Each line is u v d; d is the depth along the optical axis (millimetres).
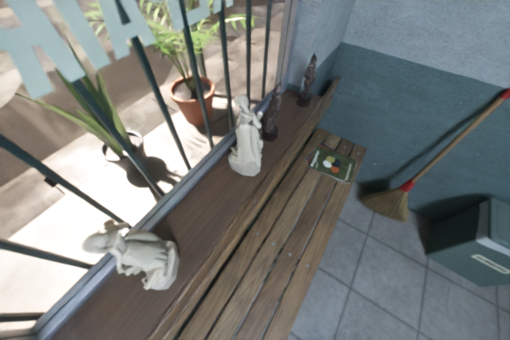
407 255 1415
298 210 1118
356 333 1163
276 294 889
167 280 420
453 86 960
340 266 1363
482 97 931
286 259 972
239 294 886
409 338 1157
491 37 796
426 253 1409
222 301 870
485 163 1110
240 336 805
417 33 902
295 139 876
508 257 1056
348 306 1236
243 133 505
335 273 1338
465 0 768
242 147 537
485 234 1061
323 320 1193
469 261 1223
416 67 986
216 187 586
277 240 1022
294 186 1204
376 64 1068
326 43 854
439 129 1117
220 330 814
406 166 1382
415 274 1348
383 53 1019
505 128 962
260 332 814
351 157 1343
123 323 405
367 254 1412
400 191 1360
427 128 1147
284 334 812
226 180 601
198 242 497
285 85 843
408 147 1283
